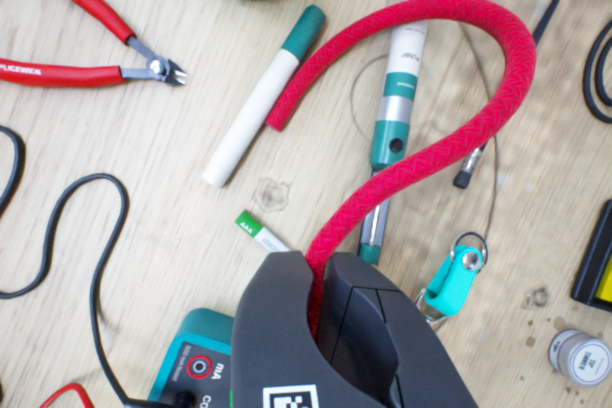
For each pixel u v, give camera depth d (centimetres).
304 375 8.5
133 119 18.9
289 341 9.4
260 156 20.4
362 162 21.5
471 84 22.1
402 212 22.3
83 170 18.8
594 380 24.5
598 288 24.0
